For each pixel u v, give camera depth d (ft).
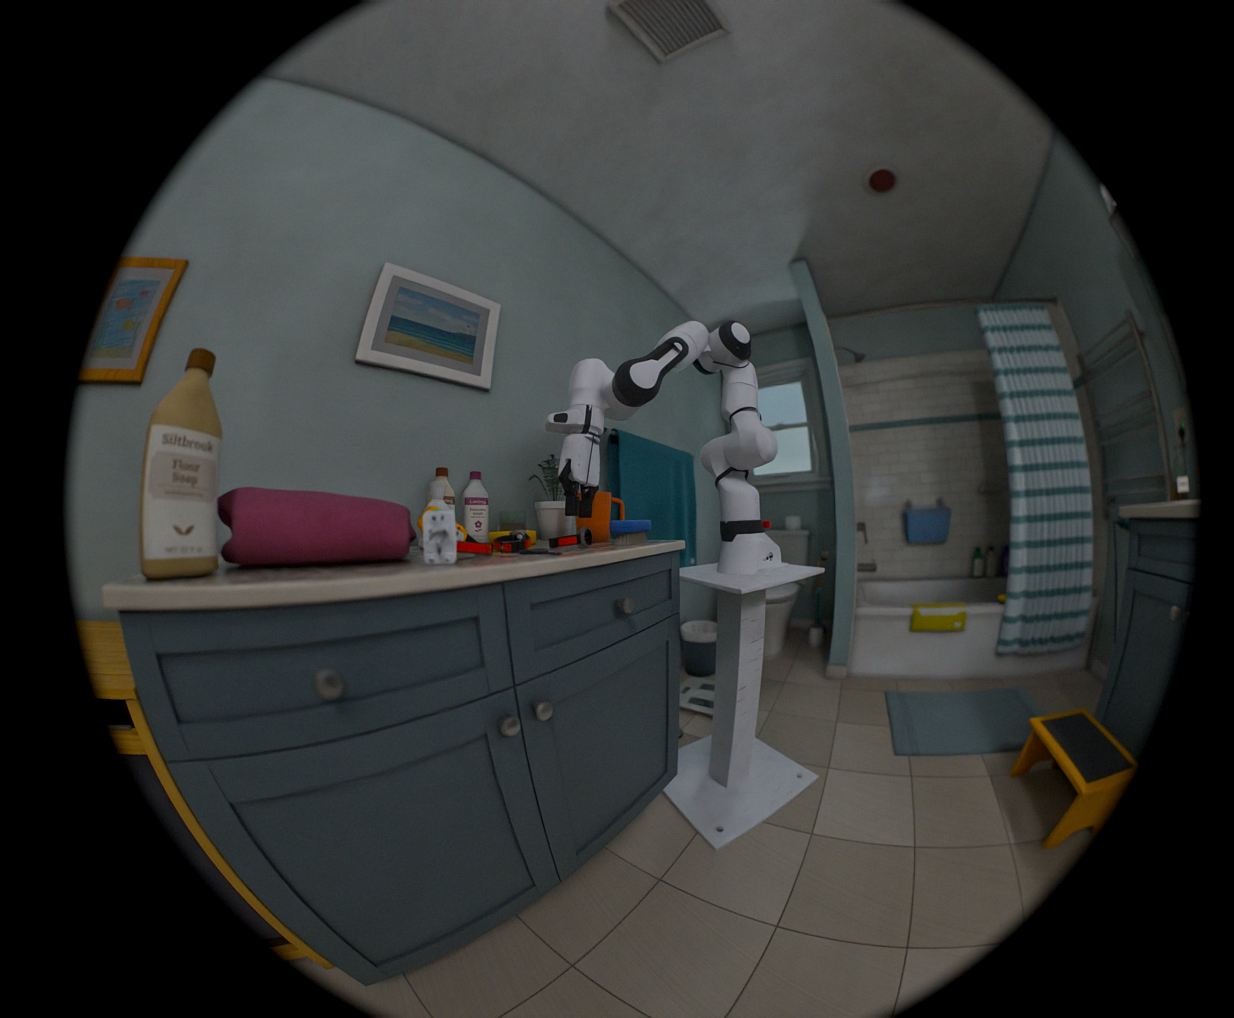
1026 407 2.370
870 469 6.073
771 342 7.513
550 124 2.150
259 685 0.478
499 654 1.265
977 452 4.378
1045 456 2.163
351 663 0.777
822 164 2.433
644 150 2.689
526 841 1.143
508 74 1.293
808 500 7.047
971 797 1.117
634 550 2.040
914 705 2.930
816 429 6.898
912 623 3.675
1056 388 1.906
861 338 6.001
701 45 1.043
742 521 2.596
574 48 1.093
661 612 2.337
